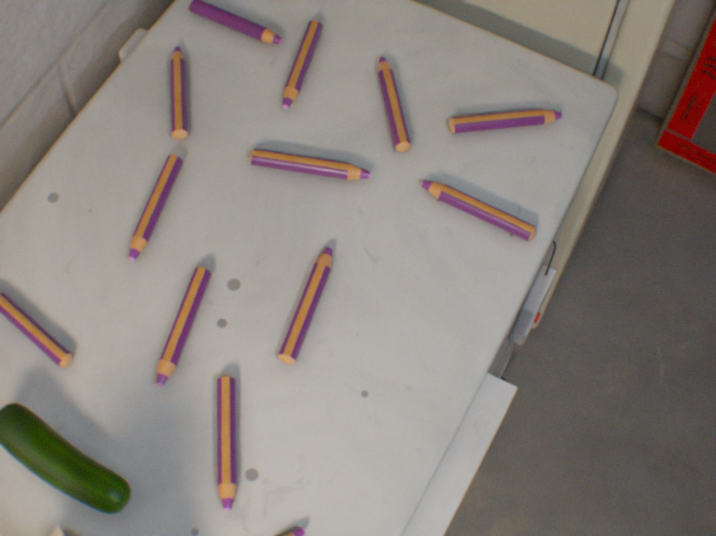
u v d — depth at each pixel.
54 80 1.167
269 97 1.075
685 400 1.813
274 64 1.099
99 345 0.927
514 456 1.756
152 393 0.905
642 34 1.097
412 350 0.934
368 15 1.139
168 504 0.854
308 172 1.017
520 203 1.016
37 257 0.972
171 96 1.057
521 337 1.176
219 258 0.976
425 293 0.963
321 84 1.086
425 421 0.899
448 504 0.880
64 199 1.006
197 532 0.842
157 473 0.867
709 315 1.903
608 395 1.817
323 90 1.082
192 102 1.070
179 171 1.026
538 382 1.828
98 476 0.823
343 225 0.998
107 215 0.998
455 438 0.911
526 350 1.859
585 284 1.931
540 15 1.160
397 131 1.036
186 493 0.859
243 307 0.951
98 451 0.875
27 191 1.010
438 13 1.144
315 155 1.039
